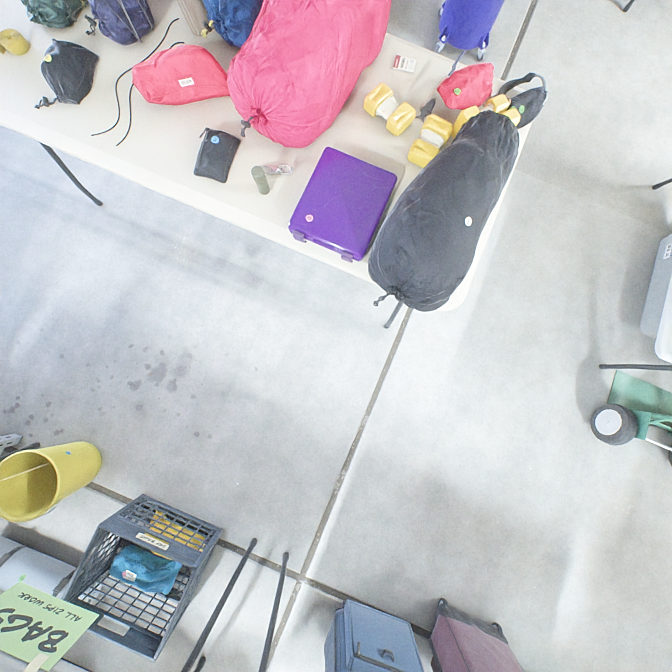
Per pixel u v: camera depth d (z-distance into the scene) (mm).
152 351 1439
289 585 1329
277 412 1425
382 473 1408
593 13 1813
